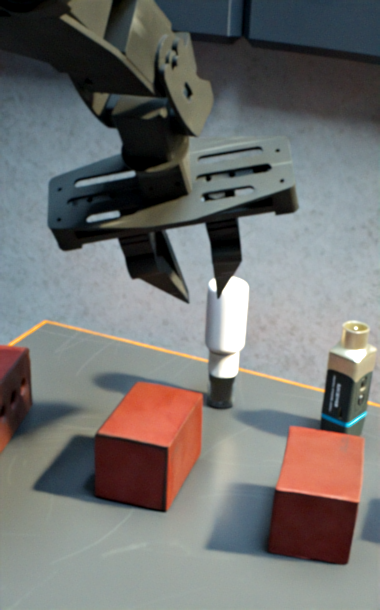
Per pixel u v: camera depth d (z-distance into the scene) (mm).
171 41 460
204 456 696
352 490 579
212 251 587
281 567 595
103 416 737
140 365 810
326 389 701
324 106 723
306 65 711
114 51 415
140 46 435
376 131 716
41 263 910
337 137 732
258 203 566
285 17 677
